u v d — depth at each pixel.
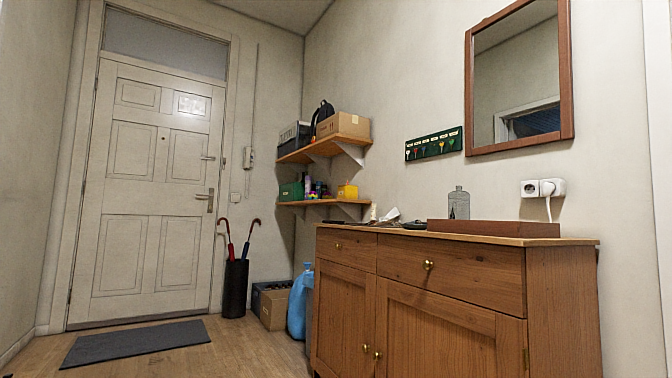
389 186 1.869
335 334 1.478
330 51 2.752
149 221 2.484
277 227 3.035
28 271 1.914
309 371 1.737
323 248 1.643
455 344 0.895
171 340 2.074
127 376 1.630
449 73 1.535
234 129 2.883
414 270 1.049
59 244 2.199
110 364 1.751
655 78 0.875
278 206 3.055
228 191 2.804
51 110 2.023
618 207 0.929
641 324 0.868
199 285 2.641
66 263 2.201
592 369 0.888
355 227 1.362
